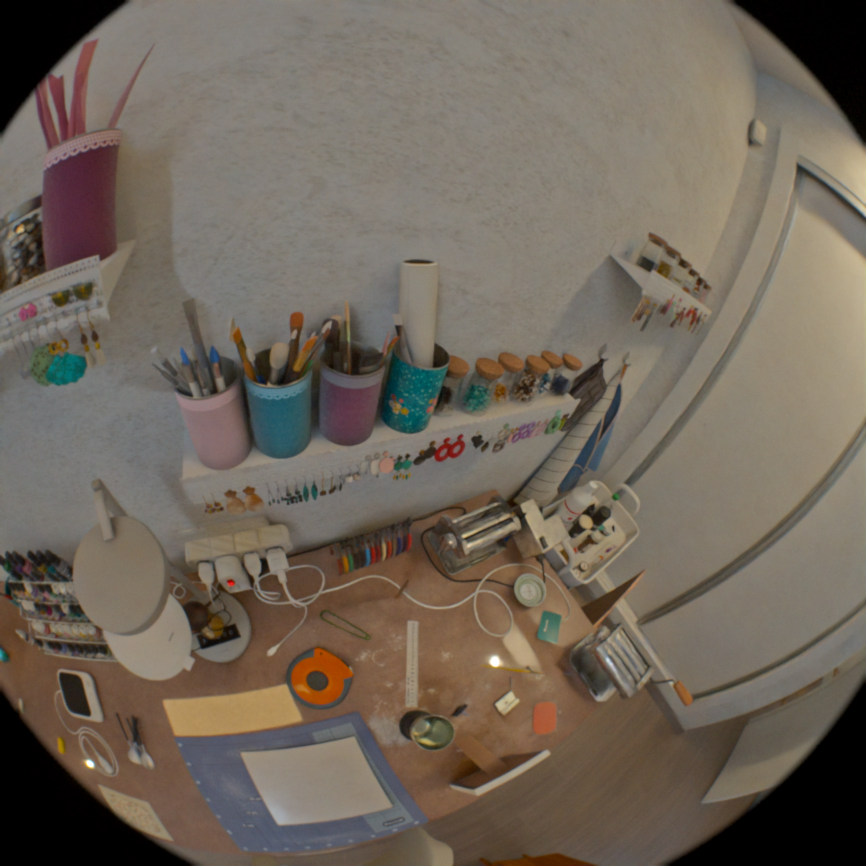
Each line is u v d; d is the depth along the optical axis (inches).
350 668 20.11
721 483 34.83
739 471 31.99
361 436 15.95
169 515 16.81
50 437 8.32
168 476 14.93
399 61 6.92
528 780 25.92
